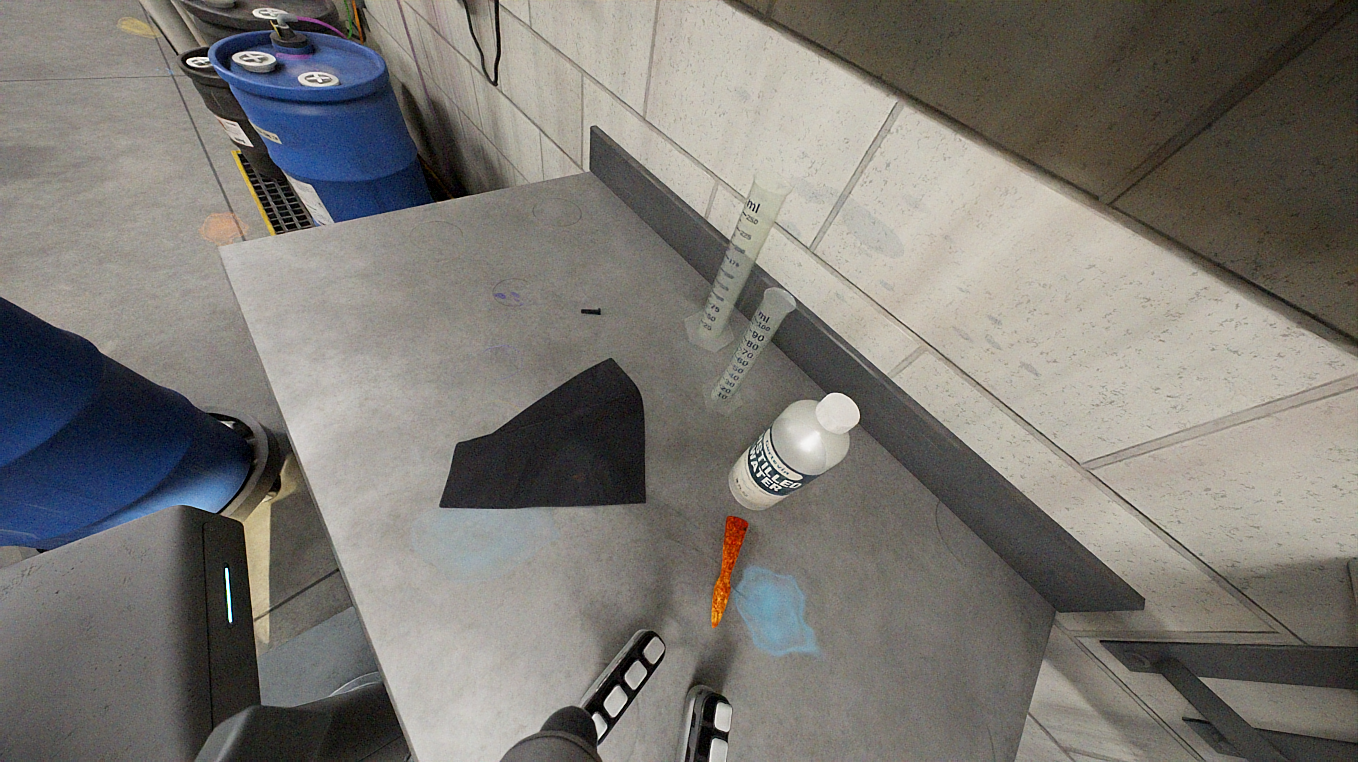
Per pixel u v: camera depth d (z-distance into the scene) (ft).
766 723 1.113
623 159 2.269
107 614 0.895
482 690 1.023
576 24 2.301
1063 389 1.307
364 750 1.698
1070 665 1.749
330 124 3.078
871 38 1.271
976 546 1.596
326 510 1.178
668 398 1.686
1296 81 0.783
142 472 2.539
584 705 0.935
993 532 1.554
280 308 1.530
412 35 4.440
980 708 1.255
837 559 1.437
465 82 3.908
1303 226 0.848
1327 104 0.770
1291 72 0.783
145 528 0.996
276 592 3.133
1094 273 1.126
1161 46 0.880
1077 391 1.280
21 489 2.091
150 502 2.651
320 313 1.556
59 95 5.802
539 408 1.518
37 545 2.423
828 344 1.752
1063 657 1.757
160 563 0.964
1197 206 0.940
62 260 4.341
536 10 2.527
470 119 4.257
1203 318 1.011
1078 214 1.097
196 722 0.847
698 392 1.740
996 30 1.057
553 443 1.420
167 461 2.660
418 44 4.425
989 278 1.323
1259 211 0.880
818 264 1.799
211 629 0.962
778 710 1.137
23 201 4.658
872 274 1.626
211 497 3.022
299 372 1.401
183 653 0.892
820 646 1.258
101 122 5.672
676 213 2.131
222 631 0.989
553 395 1.567
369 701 1.933
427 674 1.018
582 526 1.310
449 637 1.070
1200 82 0.863
